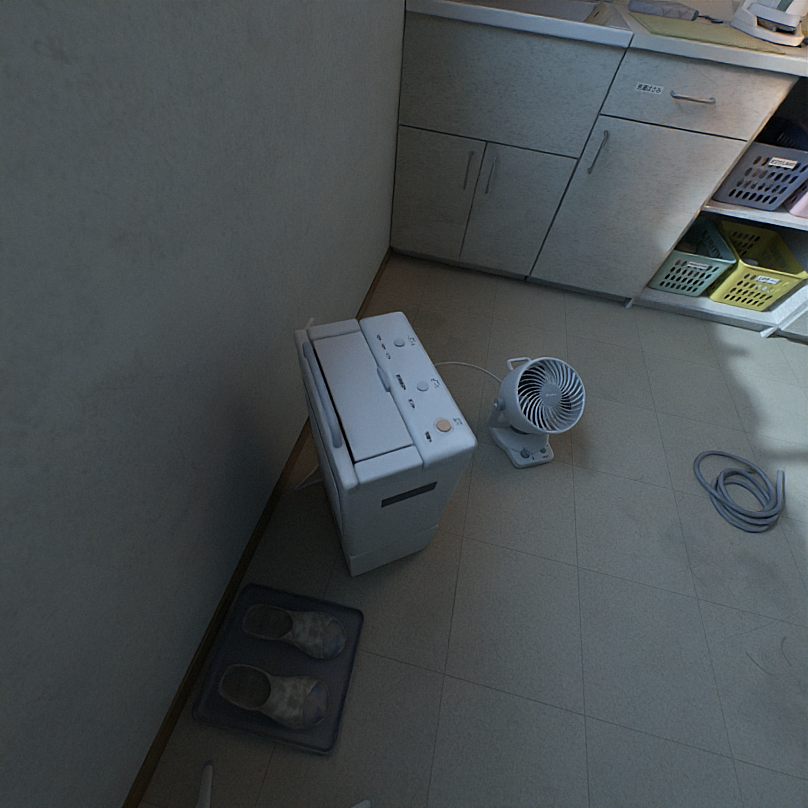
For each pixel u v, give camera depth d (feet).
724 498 3.634
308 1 1.938
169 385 1.609
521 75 3.733
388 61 3.442
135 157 1.196
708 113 3.631
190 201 1.472
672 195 4.219
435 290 5.328
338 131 2.714
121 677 1.772
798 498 3.815
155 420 1.577
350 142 2.999
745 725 2.664
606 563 3.255
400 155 4.547
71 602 1.375
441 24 3.582
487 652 2.788
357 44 2.672
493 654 2.784
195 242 1.554
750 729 2.653
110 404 1.332
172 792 2.229
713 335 5.275
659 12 3.955
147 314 1.398
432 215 5.025
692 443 4.113
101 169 1.099
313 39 2.075
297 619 2.626
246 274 1.987
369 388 1.873
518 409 3.238
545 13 4.403
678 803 2.393
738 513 3.597
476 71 3.788
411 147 4.453
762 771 2.523
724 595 3.183
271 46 1.731
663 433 4.160
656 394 4.503
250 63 1.619
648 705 2.683
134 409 1.448
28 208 0.943
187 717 2.431
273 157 1.969
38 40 0.881
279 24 1.750
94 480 1.344
